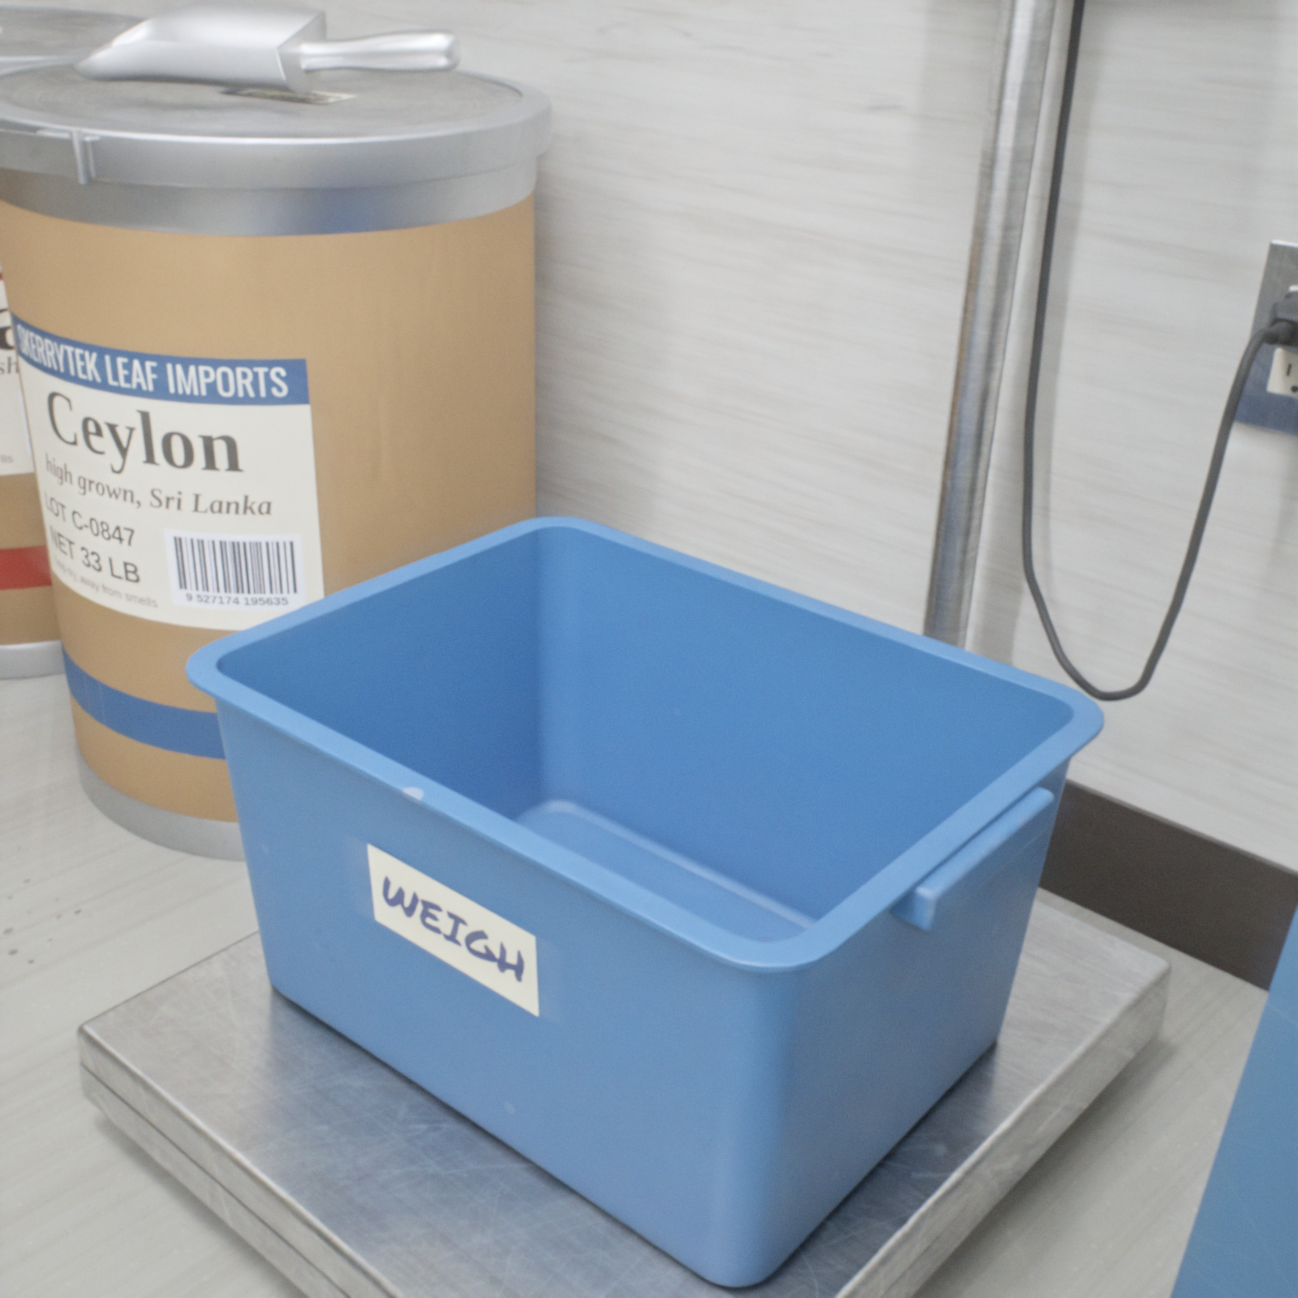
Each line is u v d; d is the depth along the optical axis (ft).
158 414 3.531
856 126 3.713
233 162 3.238
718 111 3.961
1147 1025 3.350
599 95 4.202
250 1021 3.100
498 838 2.401
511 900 2.507
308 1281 2.721
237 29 3.858
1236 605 3.458
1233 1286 1.433
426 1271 2.573
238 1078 2.958
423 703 3.374
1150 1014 3.346
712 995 2.267
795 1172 2.486
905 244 3.722
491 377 3.810
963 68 3.491
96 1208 3.019
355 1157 2.788
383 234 3.442
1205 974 3.744
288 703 3.080
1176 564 3.520
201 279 3.382
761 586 3.262
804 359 4.022
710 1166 2.429
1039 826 2.578
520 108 3.705
